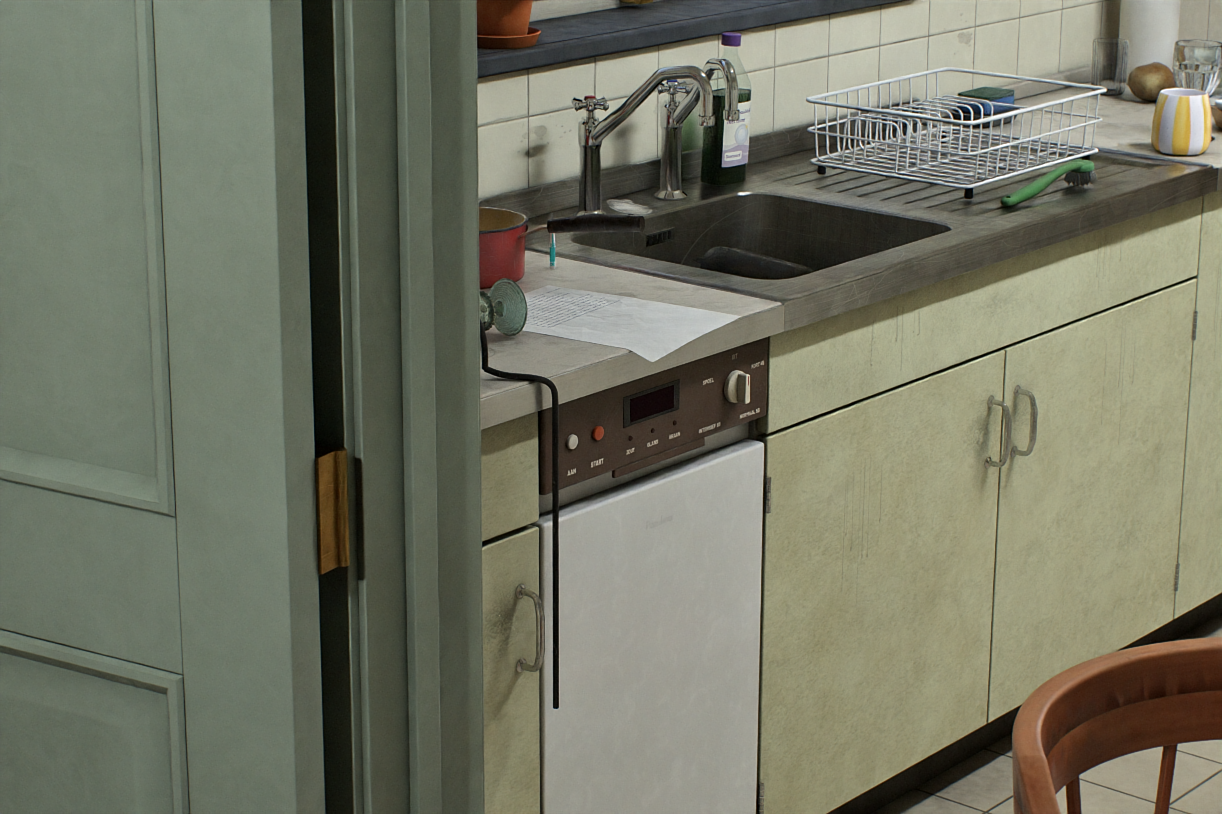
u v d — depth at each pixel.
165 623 2.200
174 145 2.067
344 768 2.254
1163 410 4.348
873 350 3.646
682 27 4.070
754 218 4.092
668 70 3.785
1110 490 4.259
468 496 2.281
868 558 3.738
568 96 3.921
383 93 2.108
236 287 2.071
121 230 2.128
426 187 2.150
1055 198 4.074
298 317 2.076
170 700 2.212
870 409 3.669
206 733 2.207
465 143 2.193
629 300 3.421
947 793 4.098
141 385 2.162
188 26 2.030
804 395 3.538
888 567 3.784
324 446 2.154
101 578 2.225
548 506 3.210
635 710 3.379
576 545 3.221
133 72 2.083
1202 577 4.581
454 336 2.228
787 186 4.122
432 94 2.152
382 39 2.096
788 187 4.114
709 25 4.121
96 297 2.155
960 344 3.819
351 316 2.141
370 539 2.196
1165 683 2.540
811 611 3.652
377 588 2.214
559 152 3.929
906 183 4.172
